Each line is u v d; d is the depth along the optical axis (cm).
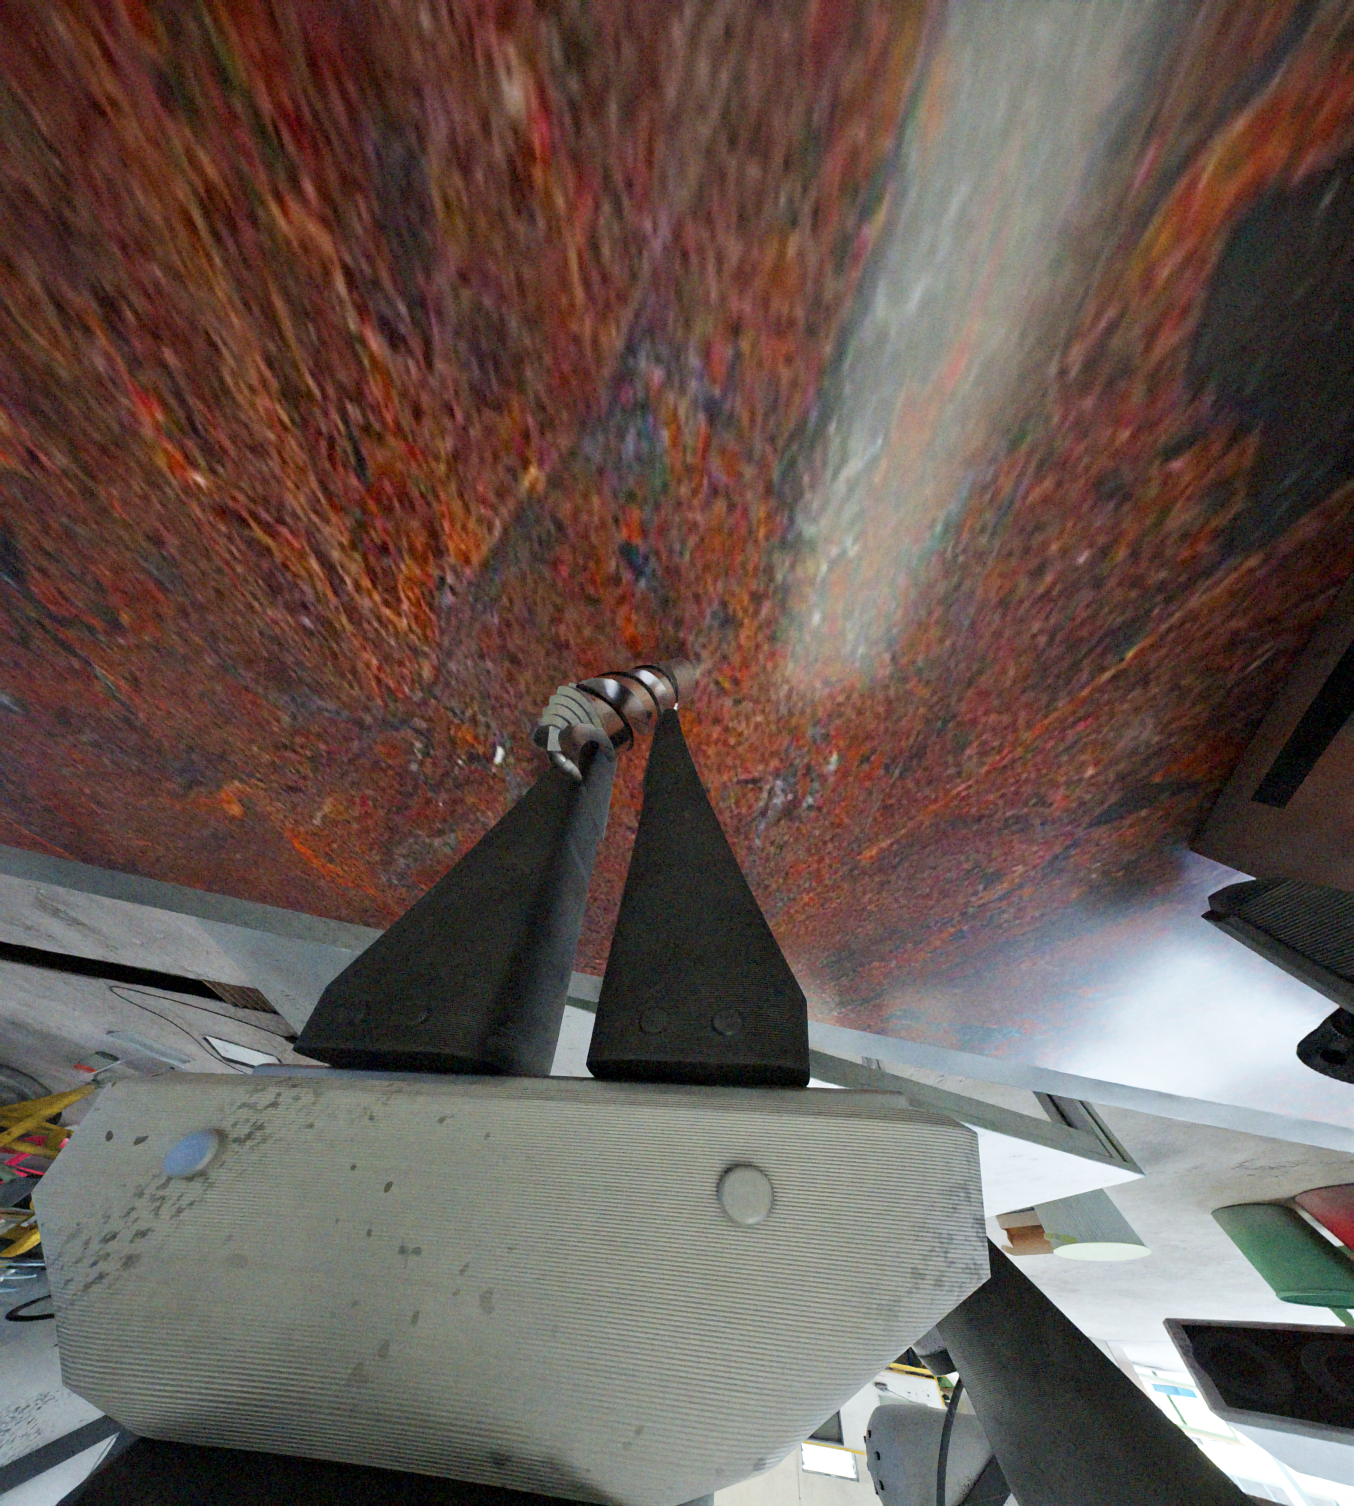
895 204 9.7
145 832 24.0
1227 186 9.6
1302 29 8.9
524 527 13.2
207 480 13.8
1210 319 10.3
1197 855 18.1
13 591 16.8
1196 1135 163.7
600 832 9.4
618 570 13.6
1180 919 20.3
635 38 9.2
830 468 11.8
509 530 13.3
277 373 12.2
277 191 10.7
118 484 14.3
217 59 10.1
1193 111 9.2
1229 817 16.2
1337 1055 17.7
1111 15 8.8
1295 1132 32.5
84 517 15.0
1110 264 10.0
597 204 10.1
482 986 5.8
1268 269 10.0
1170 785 16.3
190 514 14.4
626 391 11.4
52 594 16.6
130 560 15.5
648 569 13.5
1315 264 10.0
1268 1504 8.1
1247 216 9.7
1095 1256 192.7
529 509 13.0
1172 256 9.9
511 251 10.5
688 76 9.3
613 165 9.8
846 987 26.0
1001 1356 7.7
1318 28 8.9
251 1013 181.4
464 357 11.5
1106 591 12.9
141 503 14.4
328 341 11.7
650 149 9.7
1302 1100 29.2
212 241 11.2
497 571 14.0
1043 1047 28.1
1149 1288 330.8
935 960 23.6
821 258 10.1
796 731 16.1
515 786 19.0
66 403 13.4
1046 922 21.0
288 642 16.3
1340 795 13.3
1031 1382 7.5
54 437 13.9
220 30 9.9
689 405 11.4
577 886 8.3
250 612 15.9
